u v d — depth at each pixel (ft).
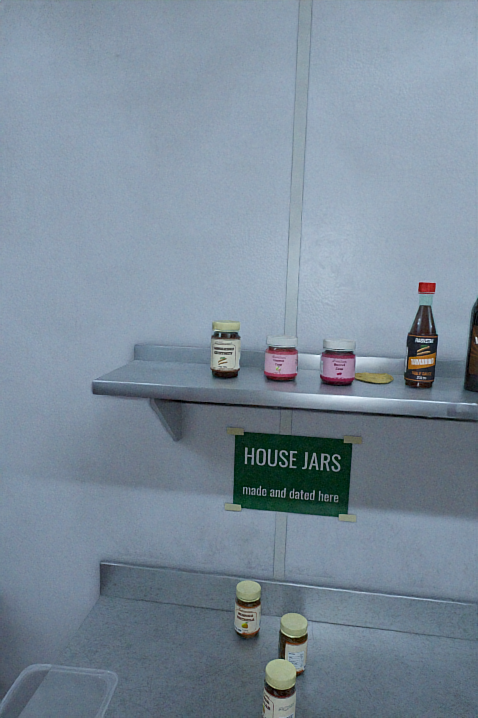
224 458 4.702
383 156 4.124
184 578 4.878
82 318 4.690
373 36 4.003
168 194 4.411
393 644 4.491
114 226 4.519
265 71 4.152
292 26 4.074
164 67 4.257
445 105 4.005
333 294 4.343
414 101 4.032
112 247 4.550
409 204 4.151
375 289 4.289
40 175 4.543
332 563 4.709
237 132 4.254
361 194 4.191
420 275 4.222
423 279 4.223
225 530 4.808
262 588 4.780
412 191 4.133
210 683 4.006
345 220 4.239
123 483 4.883
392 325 4.314
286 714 3.541
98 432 4.839
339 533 4.656
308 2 4.023
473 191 4.070
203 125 4.284
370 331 4.346
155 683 3.990
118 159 4.426
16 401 4.910
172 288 4.530
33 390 4.868
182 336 4.583
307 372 4.301
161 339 4.615
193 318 4.545
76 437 4.879
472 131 4.006
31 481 5.018
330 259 4.303
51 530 5.069
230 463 4.701
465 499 4.449
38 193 4.571
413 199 4.141
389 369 4.320
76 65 4.355
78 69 4.358
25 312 4.760
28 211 4.609
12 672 5.392
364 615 4.679
